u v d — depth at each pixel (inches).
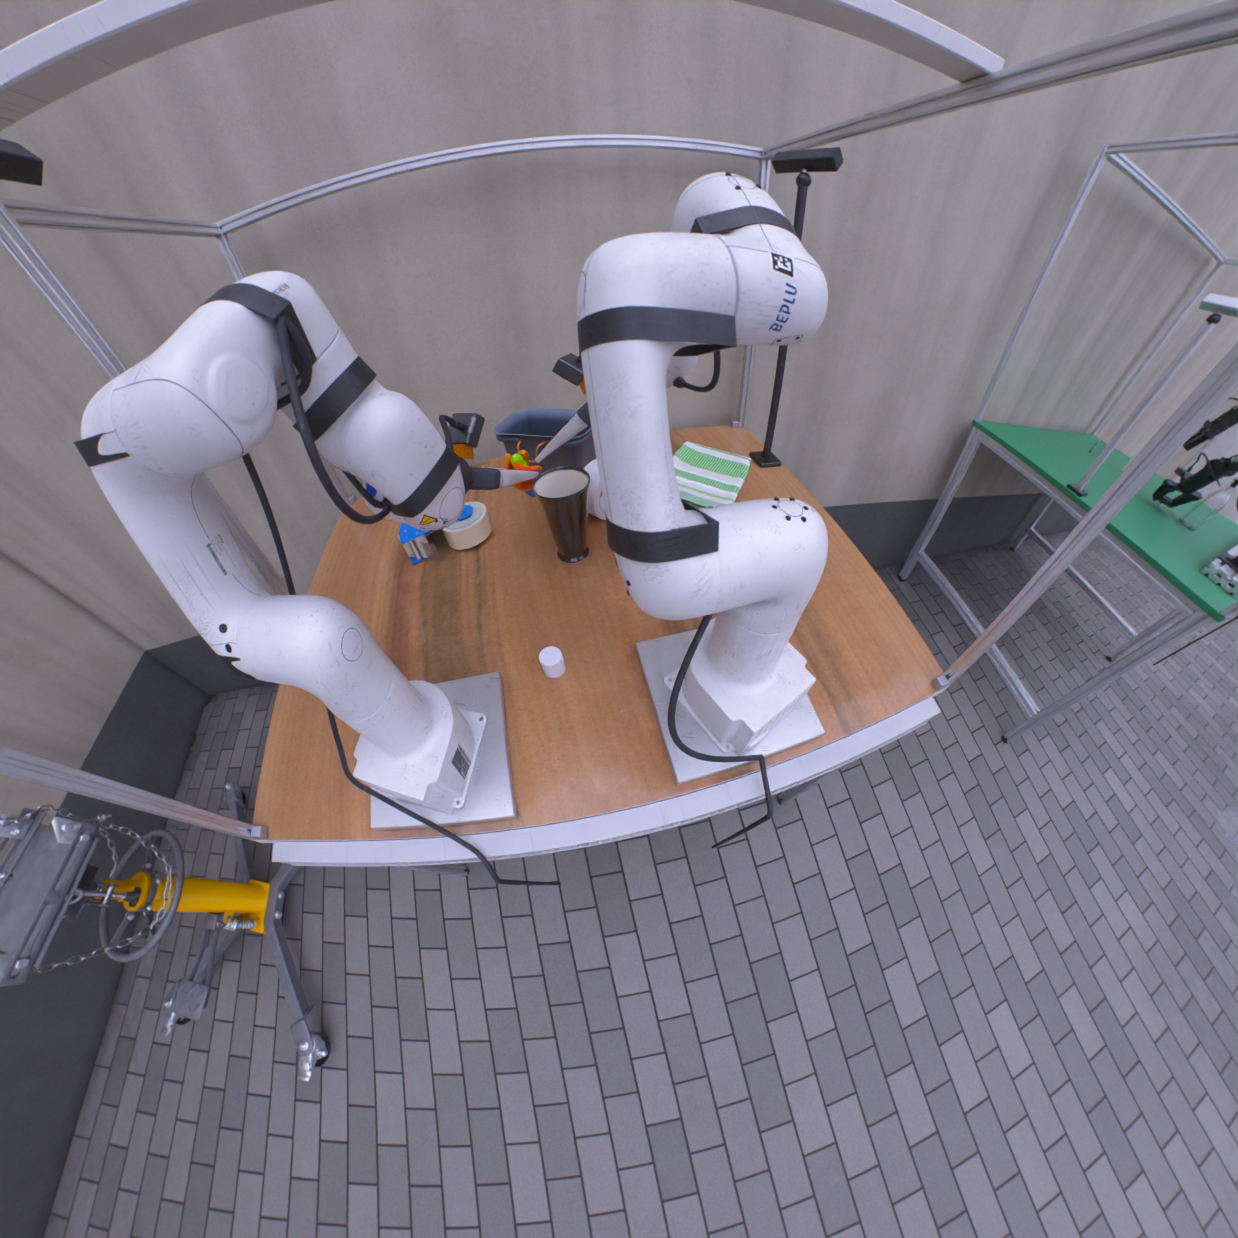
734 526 10.43
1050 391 38.70
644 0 10.24
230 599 9.28
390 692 12.55
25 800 20.54
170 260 14.03
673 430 38.35
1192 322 27.18
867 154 17.83
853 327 31.84
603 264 6.45
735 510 10.83
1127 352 32.38
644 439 8.21
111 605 33.74
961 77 5.95
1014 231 21.43
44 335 12.71
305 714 19.72
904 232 23.04
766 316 7.47
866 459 47.33
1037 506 64.32
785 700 15.81
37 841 13.47
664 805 16.78
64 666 28.33
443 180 17.25
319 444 9.97
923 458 48.27
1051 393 39.01
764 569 10.52
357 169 14.88
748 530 10.40
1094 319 28.51
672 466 9.08
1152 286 23.74
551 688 20.78
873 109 15.05
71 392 16.27
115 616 35.31
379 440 9.99
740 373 35.92
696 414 39.33
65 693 27.92
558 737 19.04
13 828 12.78
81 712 29.69
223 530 9.04
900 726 17.88
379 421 9.74
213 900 25.00
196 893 23.43
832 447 45.10
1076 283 24.94
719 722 16.58
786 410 40.12
